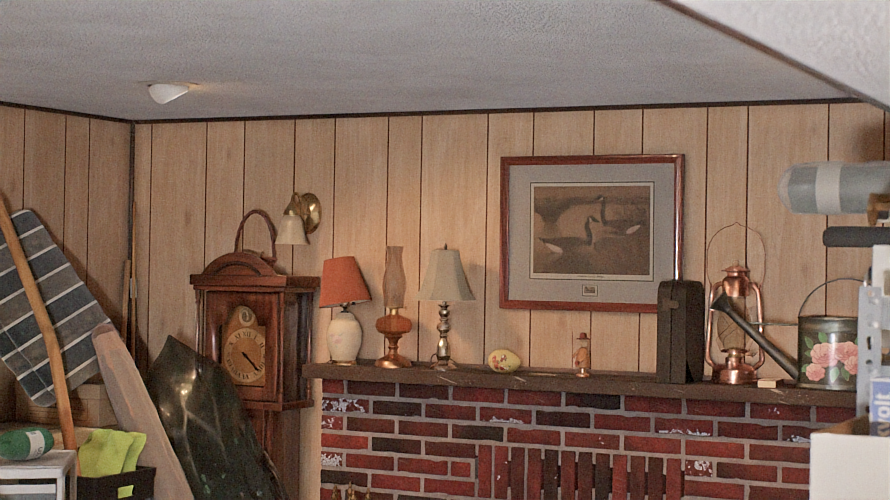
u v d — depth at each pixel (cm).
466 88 504.3
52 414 569.0
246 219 615.0
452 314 574.6
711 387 507.8
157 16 367.1
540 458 546.8
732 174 528.9
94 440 535.0
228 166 619.1
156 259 633.8
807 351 496.9
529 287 560.4
